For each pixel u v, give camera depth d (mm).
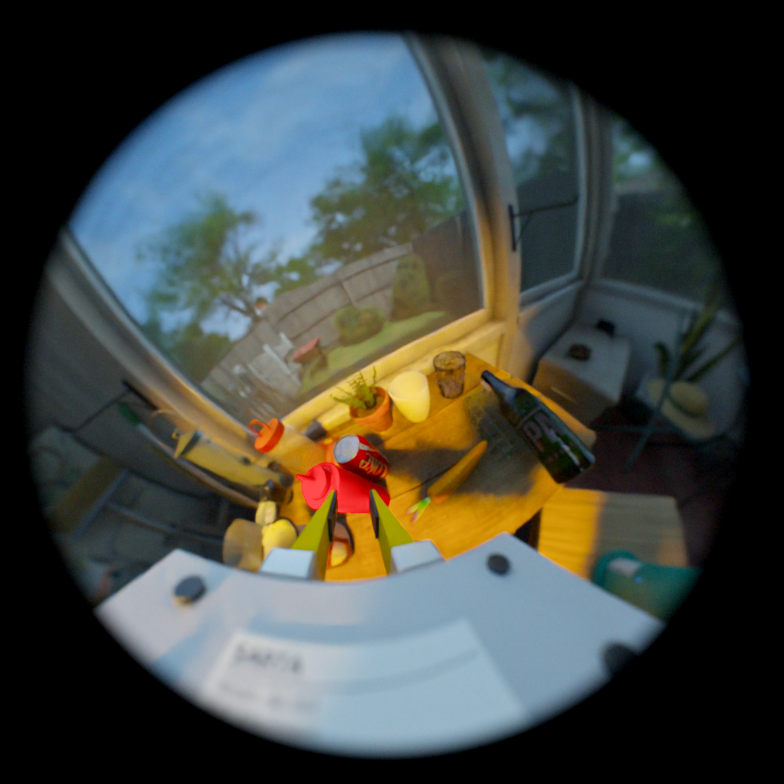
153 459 224
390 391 291
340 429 407
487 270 327
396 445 305
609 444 387
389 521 55
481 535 137
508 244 241
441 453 254
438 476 227
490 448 219
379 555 163
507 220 195
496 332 421
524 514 128
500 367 562
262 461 413
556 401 563
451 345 434
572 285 420
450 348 424
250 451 399
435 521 177
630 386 367
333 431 412
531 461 170
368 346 2954
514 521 129
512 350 565
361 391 301
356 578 141
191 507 388
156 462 236
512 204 165
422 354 447
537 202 196
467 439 250
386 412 289
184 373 248
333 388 419
